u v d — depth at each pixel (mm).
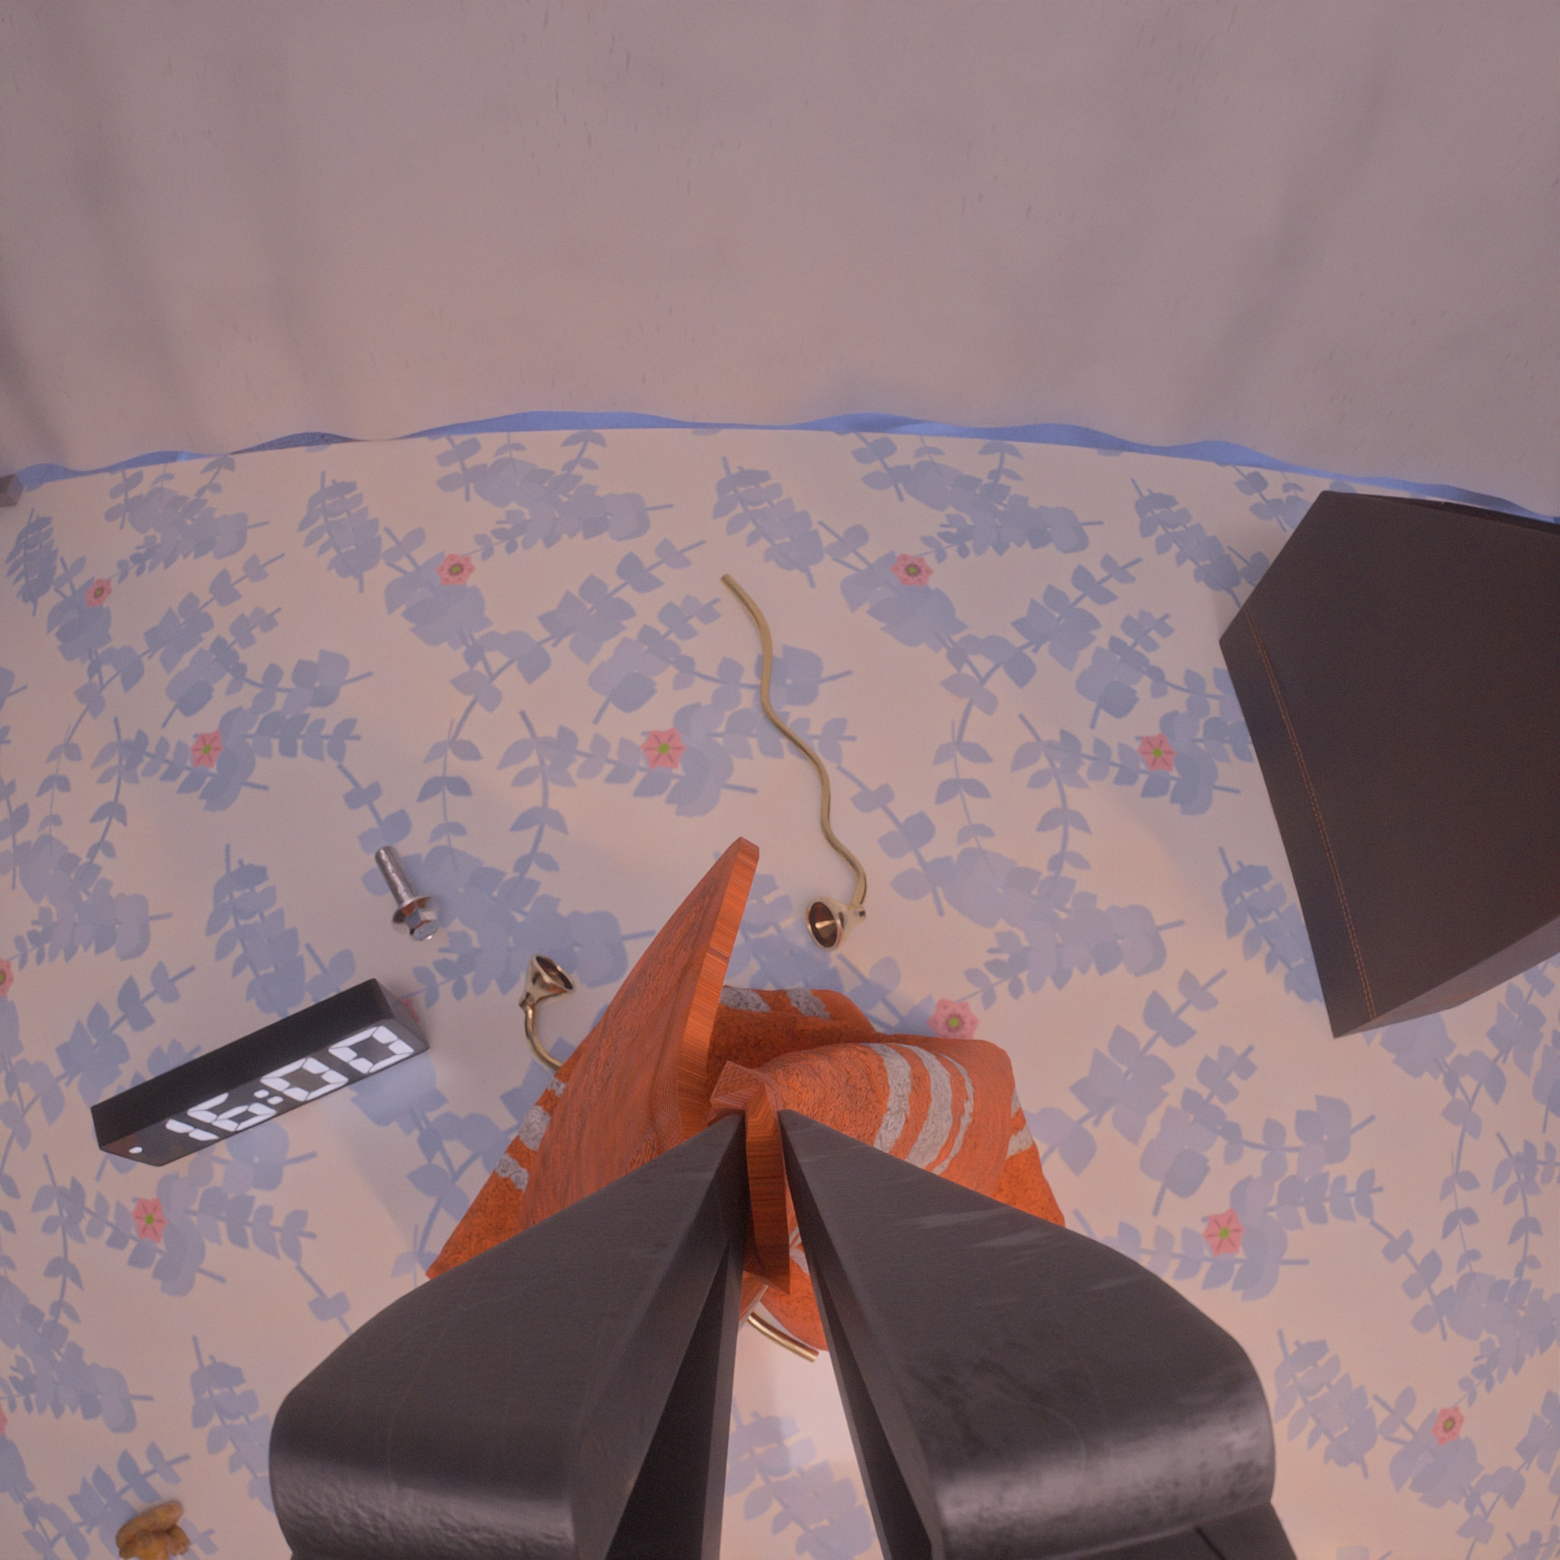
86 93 321
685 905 193
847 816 514
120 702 498
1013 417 639
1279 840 532
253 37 331
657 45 391
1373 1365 406
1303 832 509
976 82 420
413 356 546
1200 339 568
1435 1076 478
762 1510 362
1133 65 400
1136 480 638
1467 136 408
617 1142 151
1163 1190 444
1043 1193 432
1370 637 440
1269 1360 407
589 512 583
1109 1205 439
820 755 527
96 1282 359
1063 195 478
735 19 378
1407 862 421
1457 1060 483
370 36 349
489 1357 57
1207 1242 433
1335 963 482
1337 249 507
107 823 466
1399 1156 457
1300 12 359
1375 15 347
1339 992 478
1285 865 526
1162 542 616
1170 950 498
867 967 481
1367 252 502
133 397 534
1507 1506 362
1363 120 416
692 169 458
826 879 498
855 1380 87
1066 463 637
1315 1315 418
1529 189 423
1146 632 583
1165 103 426
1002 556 596
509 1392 52
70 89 316
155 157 373
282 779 490
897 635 564
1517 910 346
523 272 515
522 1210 269
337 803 488
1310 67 386
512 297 530
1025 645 570
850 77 408
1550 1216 443
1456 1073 480
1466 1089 476
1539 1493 364
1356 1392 399
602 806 503
